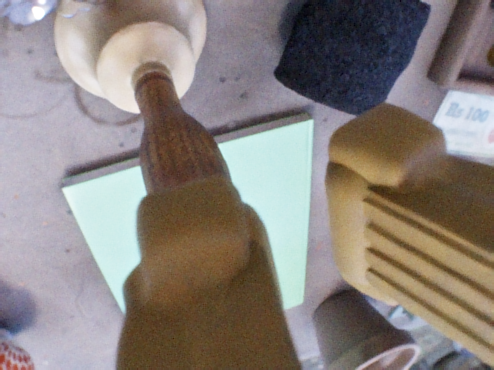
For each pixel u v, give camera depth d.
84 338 0.373
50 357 0.375
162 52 0.173
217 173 0.116
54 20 0.199
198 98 0.260
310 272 0.432
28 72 0.210
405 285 0.065
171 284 0.054
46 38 0.203
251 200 0.319
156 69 0.166
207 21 0.230
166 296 0.054
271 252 0.064
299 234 0.366
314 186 0.350
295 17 0.223
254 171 0.301
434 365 4.249
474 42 0.299
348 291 0.486
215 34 0.237
